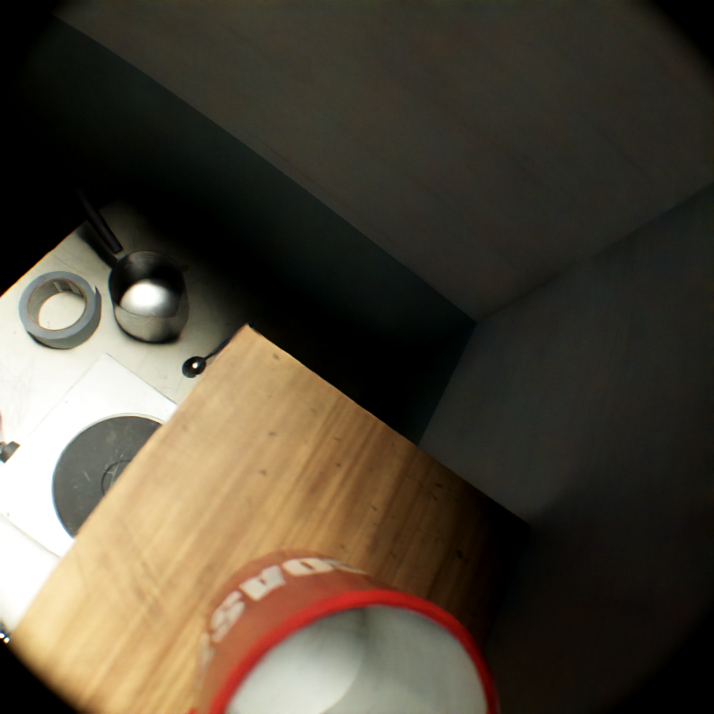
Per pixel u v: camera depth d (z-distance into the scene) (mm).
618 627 148
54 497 467
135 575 154
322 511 190
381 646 159
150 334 601
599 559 179
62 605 141
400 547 198
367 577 120
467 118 335
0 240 1217
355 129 399
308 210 532
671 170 279
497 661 187
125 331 614
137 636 147
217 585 164
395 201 448
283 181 512
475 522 216
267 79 400
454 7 270
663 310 244
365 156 420
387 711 136
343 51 339
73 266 624
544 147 320
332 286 645
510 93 300
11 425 526
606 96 266
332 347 747
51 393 559
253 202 578
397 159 403
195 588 161
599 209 336
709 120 238
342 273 604
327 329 771
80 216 978
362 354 779
